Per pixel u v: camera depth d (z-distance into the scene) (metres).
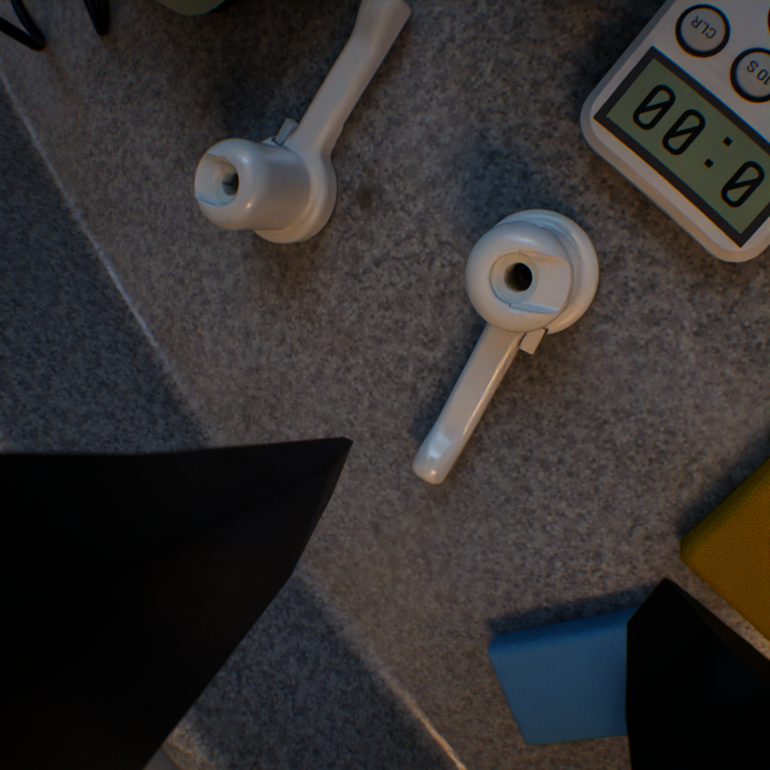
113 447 0.235
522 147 0.199
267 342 0.257
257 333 0.258
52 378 0.228
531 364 0.215
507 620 0.241
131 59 0.256
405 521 0.250
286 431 0.264
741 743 0.052
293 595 0.264
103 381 0.249
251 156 0.192
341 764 0.227
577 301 0.193
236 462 0.054
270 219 0.209
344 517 0.261
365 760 0.237
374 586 0.263
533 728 0.231
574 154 0.193
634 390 0.202
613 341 0.202
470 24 0.196
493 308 0.170
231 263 0.256
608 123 0.171
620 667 0.211
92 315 0.264
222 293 0.261
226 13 0.231
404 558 0.254
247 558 0.052
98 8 0.233
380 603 0.264
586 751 0.240
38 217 0.268
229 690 0.211
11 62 0.289
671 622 0.073
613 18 0.177
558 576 0.228
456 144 0.208
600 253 0.197
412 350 0.232
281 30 0.224
